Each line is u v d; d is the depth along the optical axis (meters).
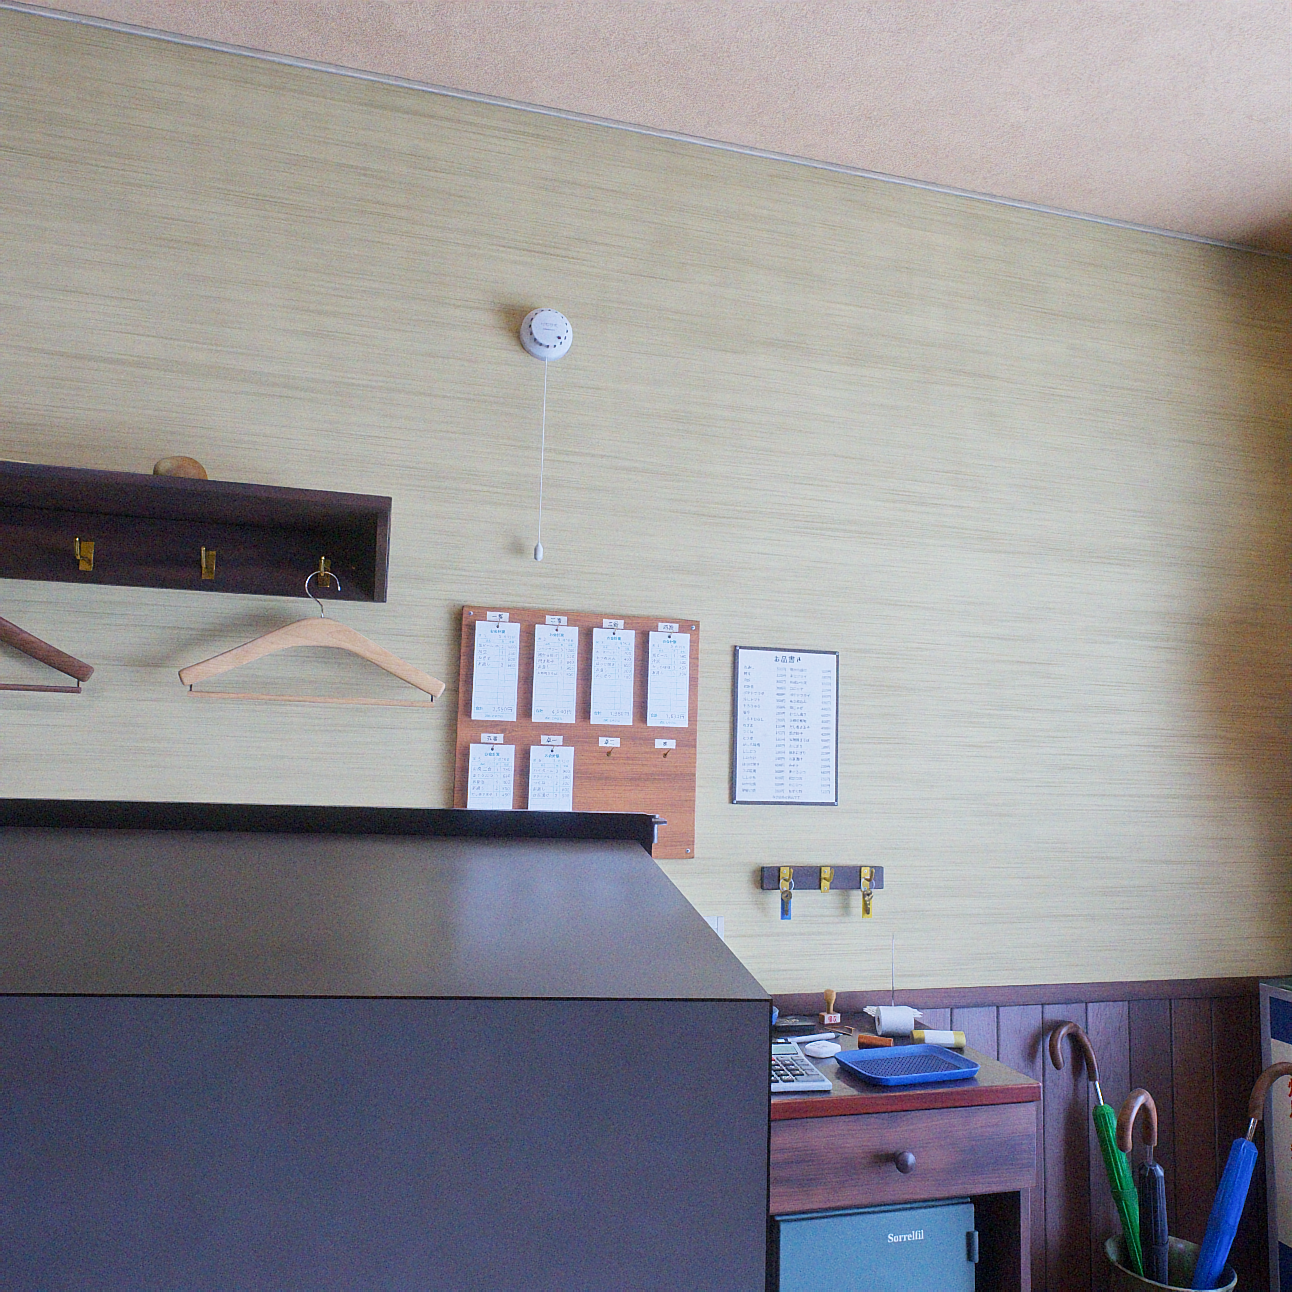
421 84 1.899
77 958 0.322
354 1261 0.277
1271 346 2.406
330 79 1.864
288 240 1.816
